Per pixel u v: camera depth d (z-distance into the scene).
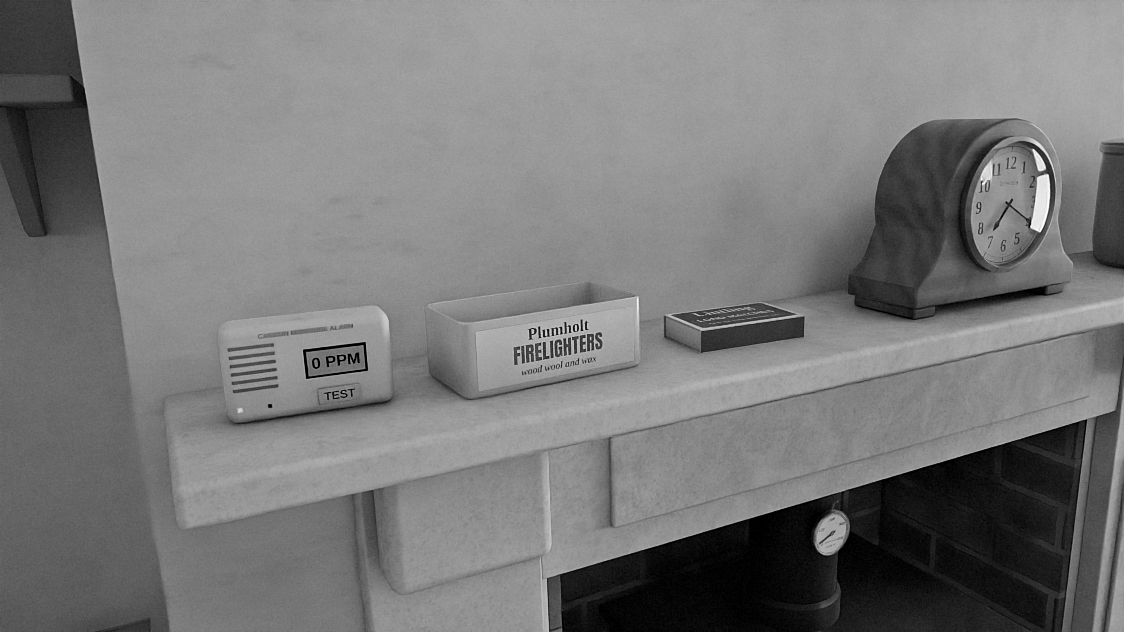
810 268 0.952
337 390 0.606
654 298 0.864
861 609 1.218
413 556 0.696
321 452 0.537
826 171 0.935
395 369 0.713
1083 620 1.328
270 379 0.589
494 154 0.755
